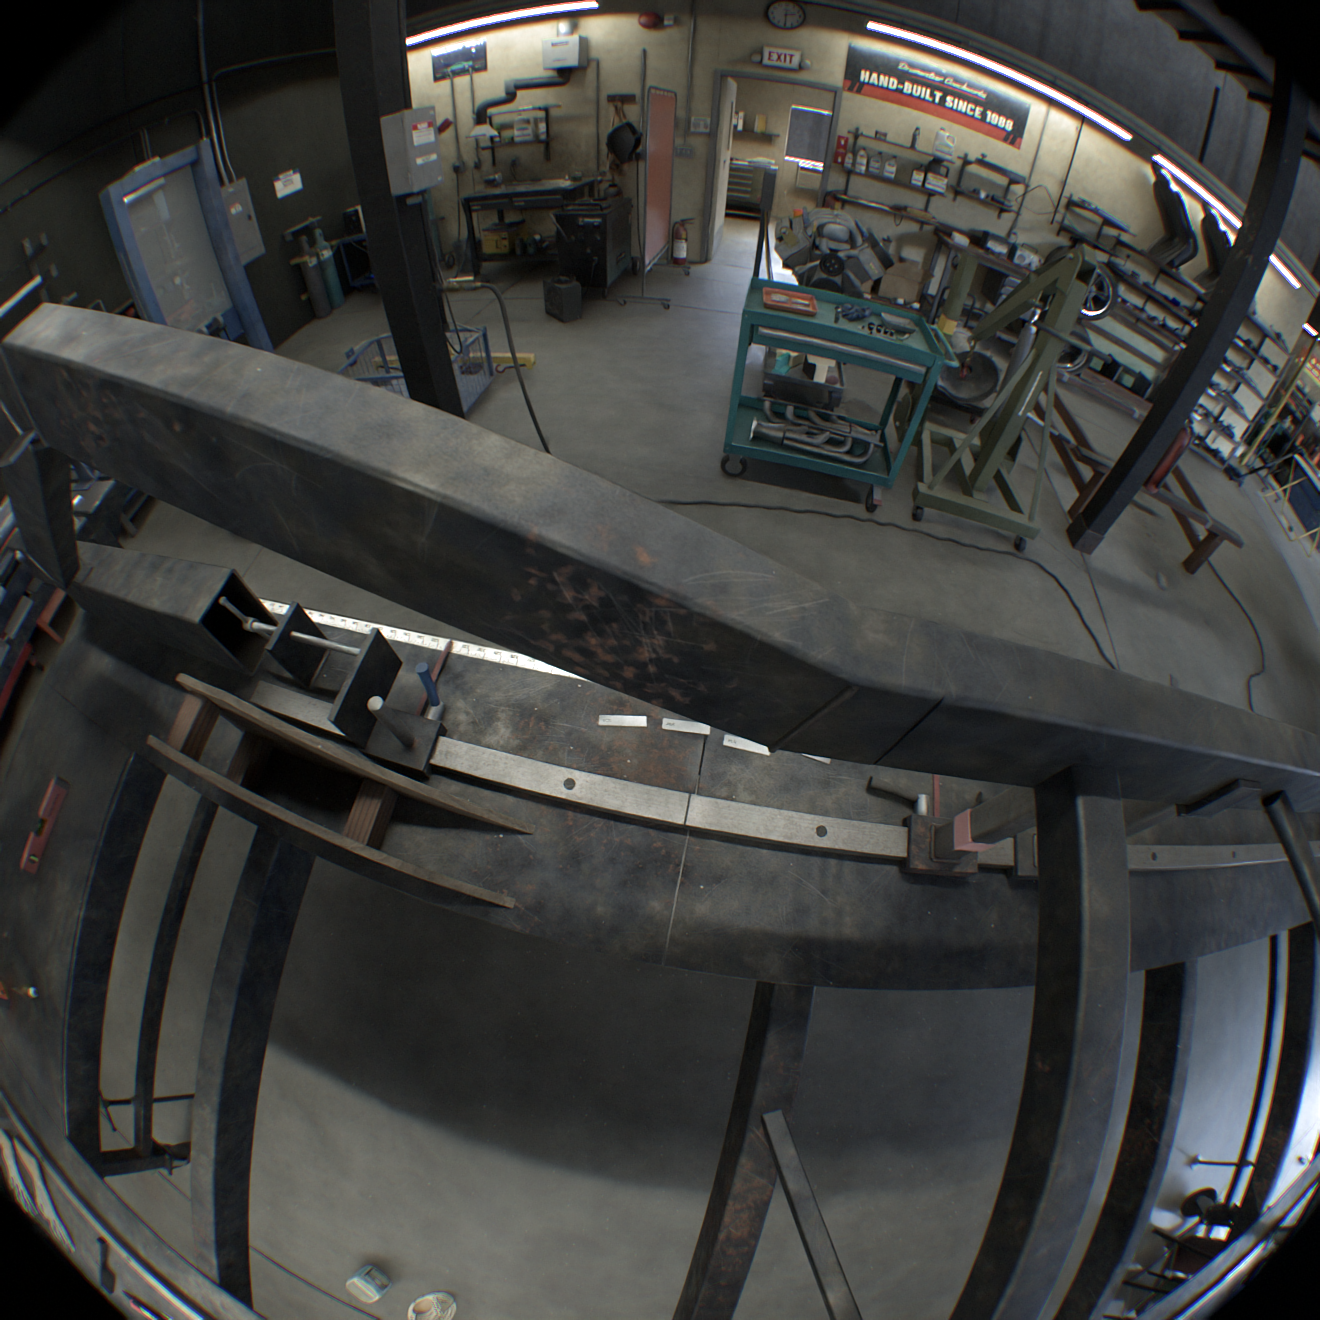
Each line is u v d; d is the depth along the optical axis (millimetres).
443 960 1276
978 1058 1118
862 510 2319
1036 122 2002
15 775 474
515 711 654
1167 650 2000
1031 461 2756
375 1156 894
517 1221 841
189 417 160
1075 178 2289
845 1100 1088
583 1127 1042
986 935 512
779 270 4311
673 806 580
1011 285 3170
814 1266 230
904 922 527
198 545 2114
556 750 629
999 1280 96
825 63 2239
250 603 654
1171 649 2006
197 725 456
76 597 638
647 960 504
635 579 215
